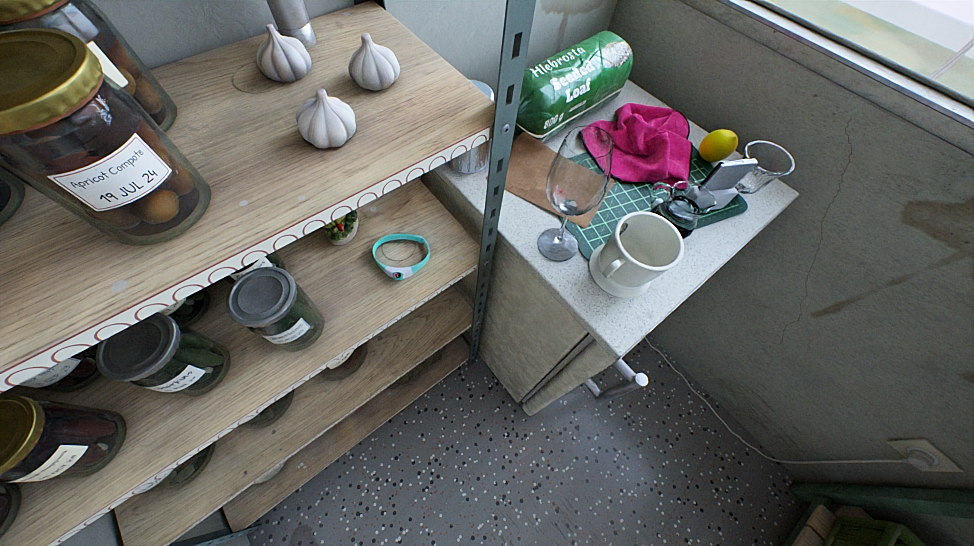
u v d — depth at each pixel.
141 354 0.435
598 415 1.296
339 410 0.836
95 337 0.277
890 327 0.769
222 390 0.538
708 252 0.636
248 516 1.023
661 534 1.132
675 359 1.402
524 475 1.195
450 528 1.118
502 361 1.120
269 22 0.461
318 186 0.340
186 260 0.297
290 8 0.403
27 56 0.217
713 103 0.811
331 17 0.482
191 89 0.400
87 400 0.524
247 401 0.533
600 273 0.588
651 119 0.789
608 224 0.652
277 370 0.556
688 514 1.161
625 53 0.727
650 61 0.872
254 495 1.047
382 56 0.389
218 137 0.366
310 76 0.420
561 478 1.196
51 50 0.220
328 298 0.617
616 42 0.727
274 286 0.485
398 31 0.472
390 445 1.222
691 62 0.802
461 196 0.689
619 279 0.555
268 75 0.399
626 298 0.585
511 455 1.223
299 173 0.347
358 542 1.091
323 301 0.614
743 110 0.772
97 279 0.285
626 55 0.729
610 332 0.556
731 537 1.136
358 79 0.393
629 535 1.128
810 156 0.722
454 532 1.113
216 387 0.540
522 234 0.638
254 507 1.033
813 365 0.956
